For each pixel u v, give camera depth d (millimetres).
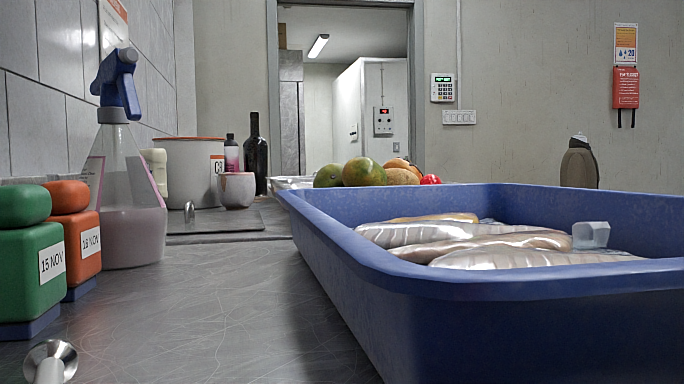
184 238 745
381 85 6648
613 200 481
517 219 644
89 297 421
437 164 3496
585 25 3662
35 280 318
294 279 471
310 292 423
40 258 323
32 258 315
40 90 692
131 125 1262
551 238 391
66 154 787
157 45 1709
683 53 3838
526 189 628
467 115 3495
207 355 288
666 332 173
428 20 3427
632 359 172
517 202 647
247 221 902
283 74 4419
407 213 671
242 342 308
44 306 329
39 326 332
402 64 6689
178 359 283
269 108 3238
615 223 477
